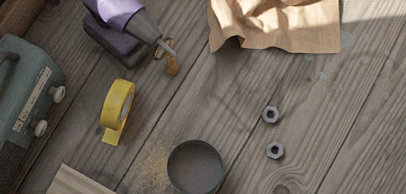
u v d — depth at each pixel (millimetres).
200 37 829
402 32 837
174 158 790
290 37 827
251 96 813
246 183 789
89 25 780
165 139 799
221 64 822
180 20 834
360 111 813
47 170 787
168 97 811
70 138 797
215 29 813
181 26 832
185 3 840
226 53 825
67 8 835
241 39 810
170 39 761
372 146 801
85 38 826
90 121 802
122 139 798
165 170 790
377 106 813
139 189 784
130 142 797
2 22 747
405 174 794
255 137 802
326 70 823
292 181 790
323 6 830
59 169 751
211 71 819
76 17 833
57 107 805
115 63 820
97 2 661
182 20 834
